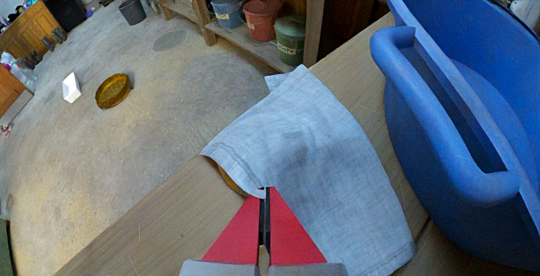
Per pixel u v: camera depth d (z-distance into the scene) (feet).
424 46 0.215
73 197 3.484
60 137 4.420
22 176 4.022
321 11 1.926
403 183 0.447
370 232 0.392
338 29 3.781
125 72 5.186
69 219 3.248
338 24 3.689
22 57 7.185
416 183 0.395
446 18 0.504
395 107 0.433
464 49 0.551
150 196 0.524
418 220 0.396
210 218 0.479
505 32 0.366
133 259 0.444
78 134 4.330
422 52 0.222
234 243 0.233
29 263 2.780
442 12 0.492
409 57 0.307
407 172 0.428
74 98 5.028
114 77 4.859
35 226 3.229
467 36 0.509
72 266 0.438
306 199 0.402
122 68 5.325
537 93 0.308
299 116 0.491
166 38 5.700
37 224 3.250
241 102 4.014
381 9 2.717
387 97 0.498
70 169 3.845
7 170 4.284
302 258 0.205
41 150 4.344
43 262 2.802
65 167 3.897
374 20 2.979
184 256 0.440
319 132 0.450
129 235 0.476
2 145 5.025
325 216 0.414
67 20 8.139
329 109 0.509
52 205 3.449
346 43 0.722
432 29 0.551
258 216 0.280
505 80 0.454
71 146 4.180
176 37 5.622
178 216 0.489
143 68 5.106
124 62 5.470
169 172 3.488
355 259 0.380
